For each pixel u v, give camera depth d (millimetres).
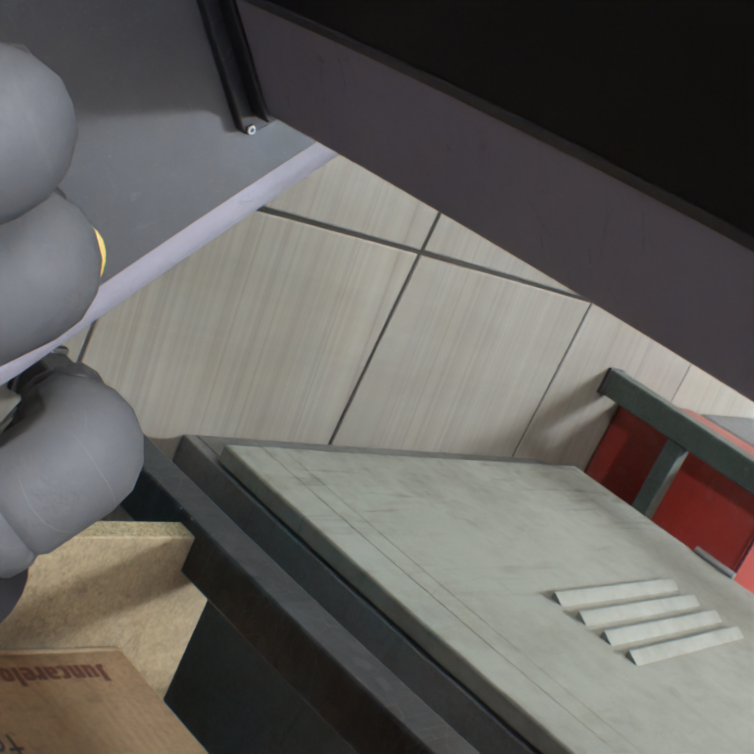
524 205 459
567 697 855
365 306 1140
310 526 950
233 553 726
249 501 995
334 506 1005
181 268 962
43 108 66
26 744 599
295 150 644
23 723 615
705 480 1490
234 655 992
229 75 579
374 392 1216
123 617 732
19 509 84
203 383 1045
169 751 660
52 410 86
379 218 1090
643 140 376
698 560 1335
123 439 88
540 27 381
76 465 85
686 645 1052
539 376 1416
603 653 962
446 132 471
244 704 980
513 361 1361
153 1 534
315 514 970
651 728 864
